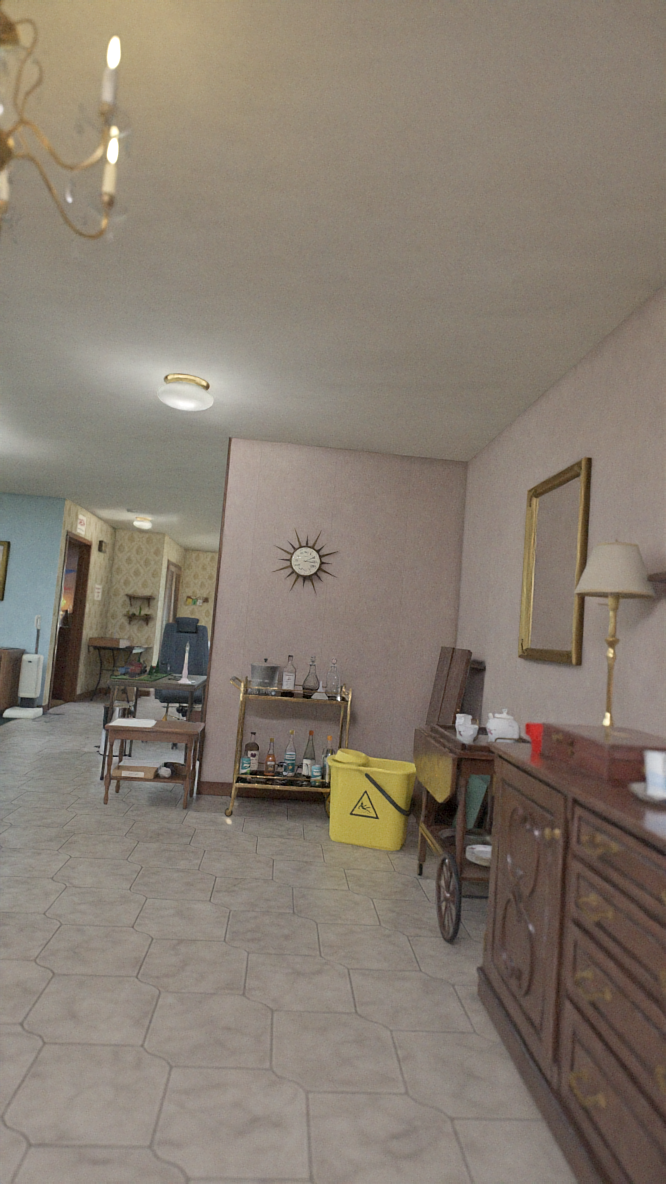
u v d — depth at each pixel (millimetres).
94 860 2994
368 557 4495
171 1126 1455
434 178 1814
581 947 1490
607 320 2510
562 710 2742
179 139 1743
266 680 4101
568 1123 1439
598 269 2182
